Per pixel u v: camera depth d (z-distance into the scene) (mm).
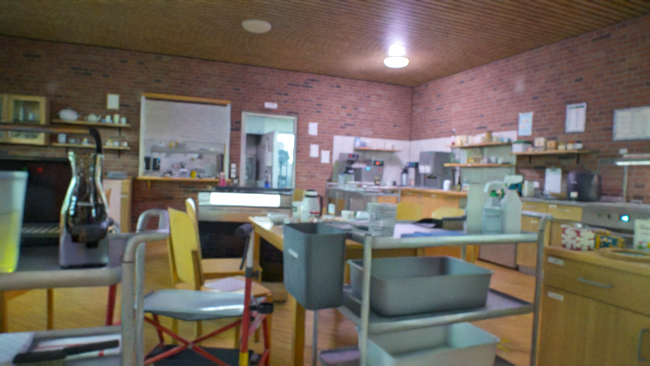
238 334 2429
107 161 6192
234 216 3282
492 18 4486
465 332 1900
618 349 1512
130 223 6258
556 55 5096
